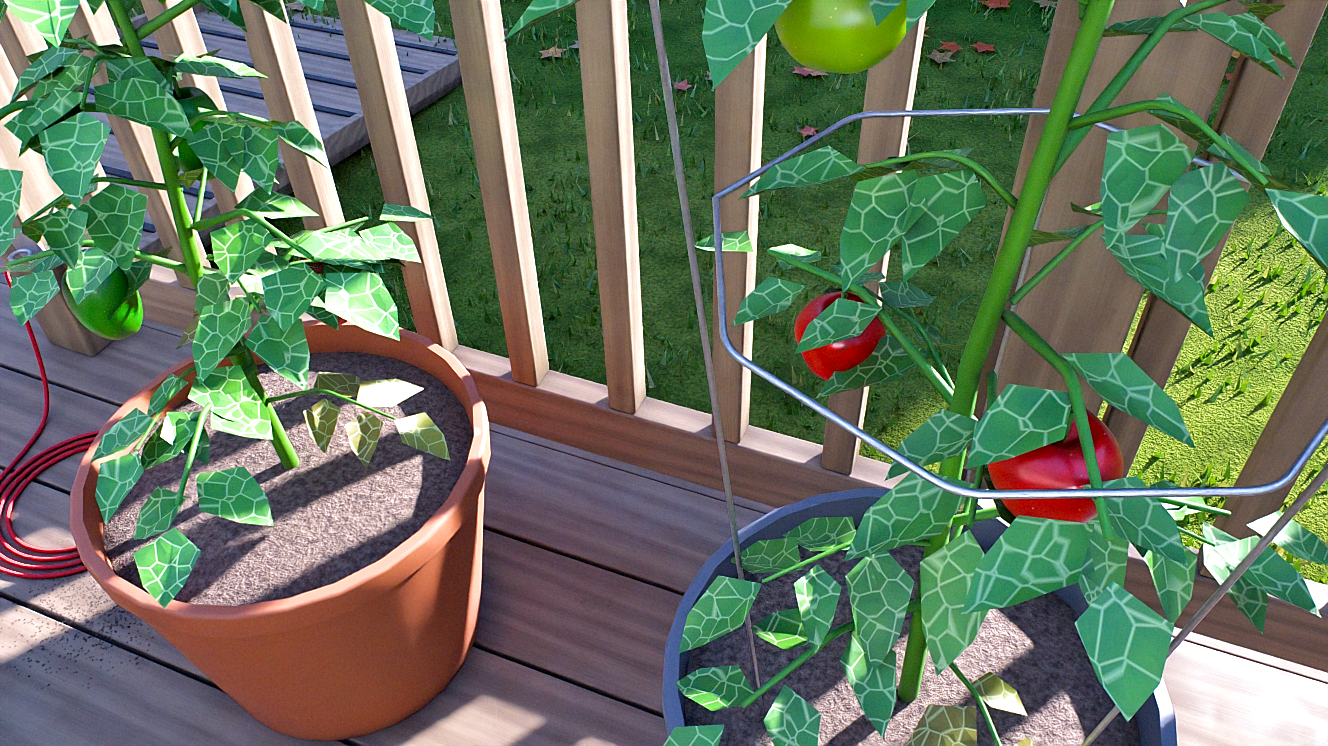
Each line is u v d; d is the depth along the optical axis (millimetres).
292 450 976
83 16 1098
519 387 1212
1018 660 820
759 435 1140
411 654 998
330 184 1154
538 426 1246
